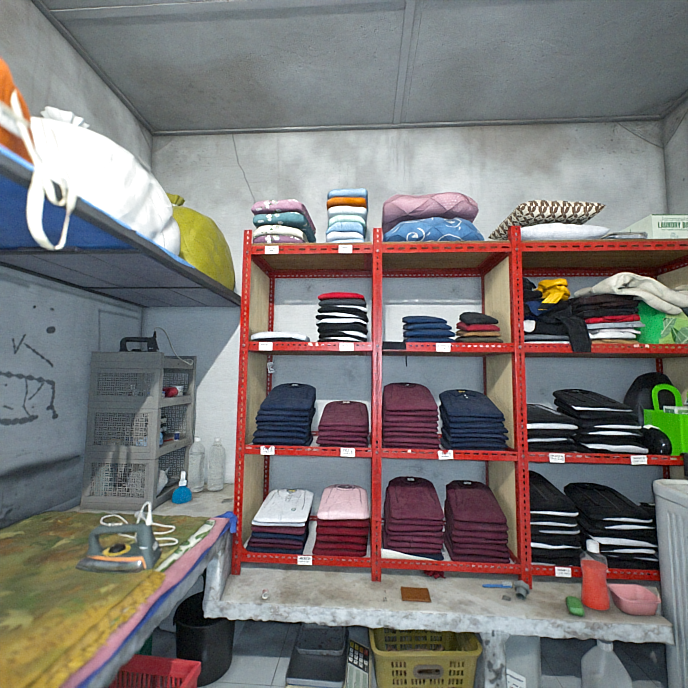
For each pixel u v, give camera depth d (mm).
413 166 2105
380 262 1609
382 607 1328
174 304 2043
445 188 2082
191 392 1954
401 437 1586
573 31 1530
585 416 1562
